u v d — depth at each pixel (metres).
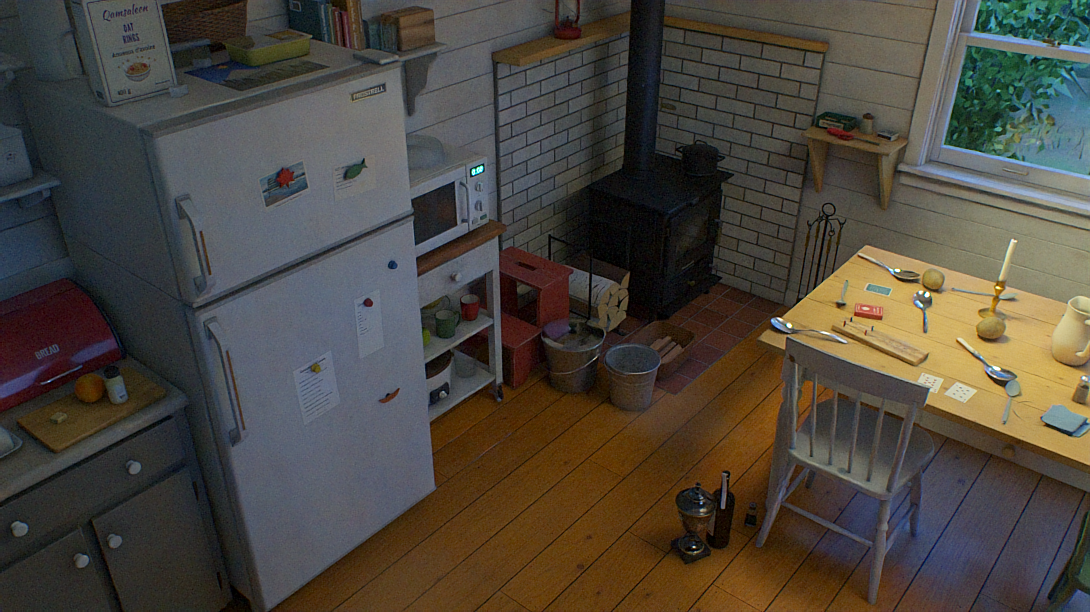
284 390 2.587
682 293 4.494
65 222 2.605
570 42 3.997
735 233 4.653
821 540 3.220
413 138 3.541
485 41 3.815
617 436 3.737
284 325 2.506
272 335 2.484
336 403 2.770
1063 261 3.691
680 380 4.071
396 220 2.728
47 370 2.462
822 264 4.424
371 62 2.495
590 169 4.697
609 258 4.404
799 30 4.026
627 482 3.492
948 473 3.523
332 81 2.355
